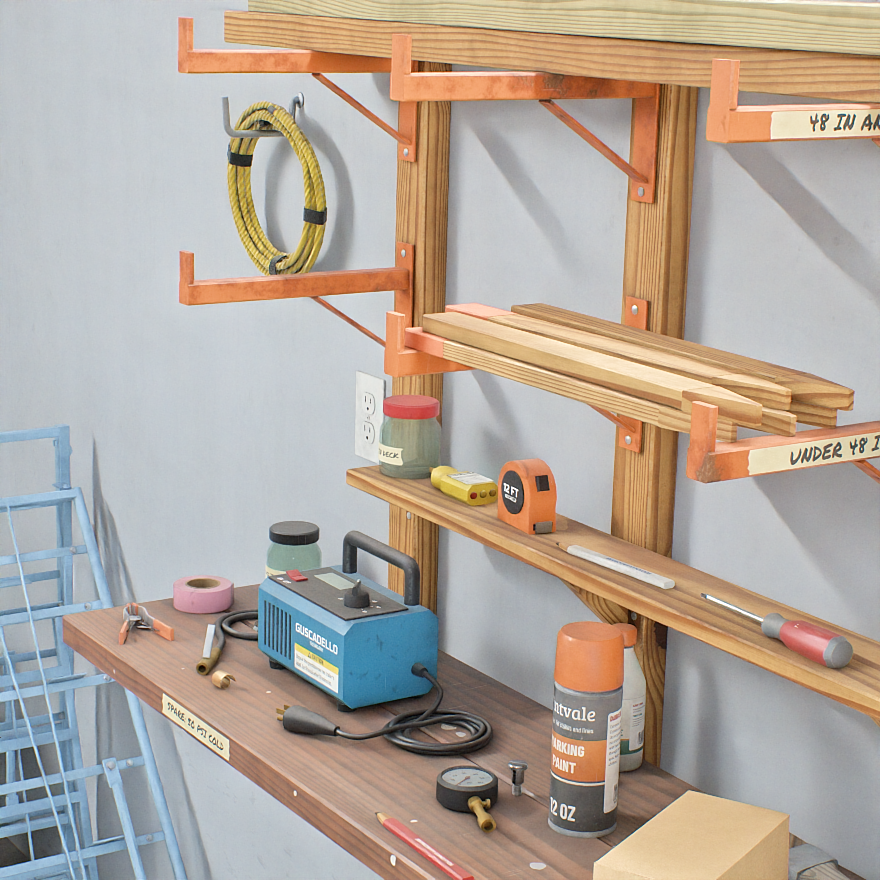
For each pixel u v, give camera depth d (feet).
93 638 8.055
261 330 9.319
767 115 4.854
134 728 11.087
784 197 6.263
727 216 6.496
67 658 11.033
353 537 7.714
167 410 10.287
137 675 7.709
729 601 6.267
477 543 7.954
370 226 8.392
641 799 6.612
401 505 7.467
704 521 6.755
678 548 6.888
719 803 5.867
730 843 5.599
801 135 4.926
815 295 6.192
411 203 7.867
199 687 7.522
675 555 6.906
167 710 7.501
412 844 6.185
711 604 6.232
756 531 6.538
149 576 10.699
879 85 5.124
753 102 6.337
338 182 8.578
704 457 4.999
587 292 7.171
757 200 6.368
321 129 8.652
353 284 7.774
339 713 7.298
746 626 6.030
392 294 8.301
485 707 7.397
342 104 8.480
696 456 5.025
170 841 10.343
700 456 5.011
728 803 5.868
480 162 7.656
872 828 6.229
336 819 6.462
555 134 7.234
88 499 11.302
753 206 6.387
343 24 7.275
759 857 5.627
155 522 10.560
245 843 10.042
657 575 6.434
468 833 6.314
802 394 5.334
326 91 8.582
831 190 6.086
